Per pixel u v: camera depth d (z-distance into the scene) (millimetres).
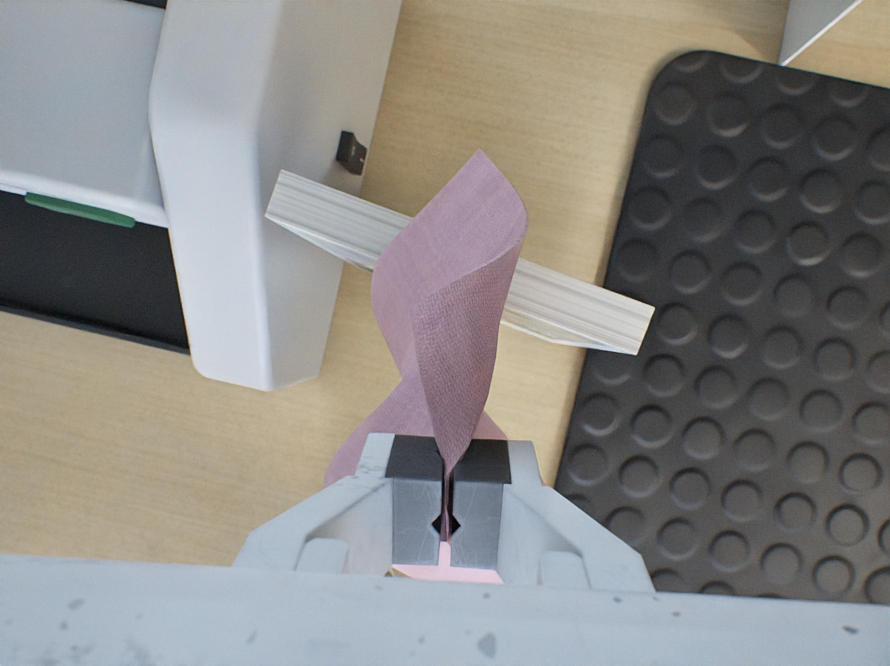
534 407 330
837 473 320
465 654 51
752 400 320
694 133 317
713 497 323
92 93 182
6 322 339
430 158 327
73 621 53
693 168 317
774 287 318
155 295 313
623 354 322
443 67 325
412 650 51
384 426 136
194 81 170
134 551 341
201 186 185
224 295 213
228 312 218
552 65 323
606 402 323
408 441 104
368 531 90
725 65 315
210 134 173
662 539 325
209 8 169
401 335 155
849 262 316
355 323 332
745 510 322
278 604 56
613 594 60
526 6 323
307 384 334
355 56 254
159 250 312
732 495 322
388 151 328
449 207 153
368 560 92
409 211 329
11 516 343
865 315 317
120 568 60
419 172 328
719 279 319
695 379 321
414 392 136
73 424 340
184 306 220
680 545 324
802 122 314
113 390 338
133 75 181
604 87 322
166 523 340
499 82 324
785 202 316
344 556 73
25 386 340
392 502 95
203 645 51
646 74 321
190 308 220
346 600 57
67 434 340
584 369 323
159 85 171
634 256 320
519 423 330
